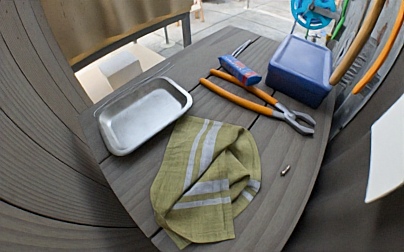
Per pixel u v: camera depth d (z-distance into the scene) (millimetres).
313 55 320
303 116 253
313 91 253
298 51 331
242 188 175
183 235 133
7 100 106
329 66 284
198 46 457
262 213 157
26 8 196
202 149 203
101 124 238
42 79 228
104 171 198
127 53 1262
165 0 694
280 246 121
